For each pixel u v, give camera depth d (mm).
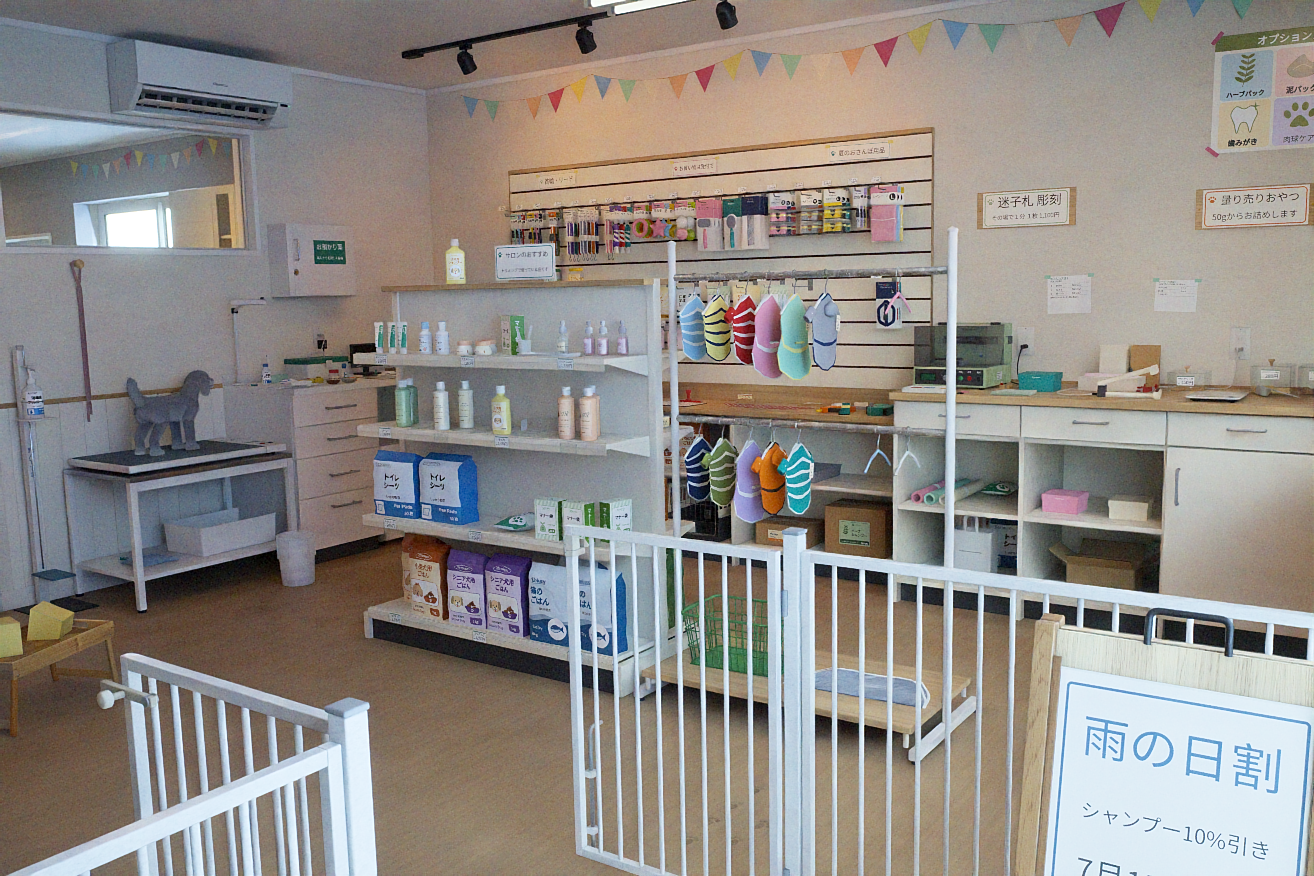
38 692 3692
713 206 5316
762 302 3305
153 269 5142
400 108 6287
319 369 5628
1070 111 4450
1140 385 4220
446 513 3944
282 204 5690
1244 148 4115
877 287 4885
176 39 5012
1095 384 4273
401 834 2671
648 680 3486
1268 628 1658
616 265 5781
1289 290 4090
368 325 6190
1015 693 3498
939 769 2964
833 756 2107
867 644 4011
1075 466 4591
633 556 2285
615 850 2574
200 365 5366
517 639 3765
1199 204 4218
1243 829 1440
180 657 4028
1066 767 1570
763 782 2911
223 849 2613
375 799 2860
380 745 3204
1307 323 4070
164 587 5016
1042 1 4460
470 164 6302
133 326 5079
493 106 6145
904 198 4862
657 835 2640
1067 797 1566
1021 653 3874
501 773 3000
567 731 3278
